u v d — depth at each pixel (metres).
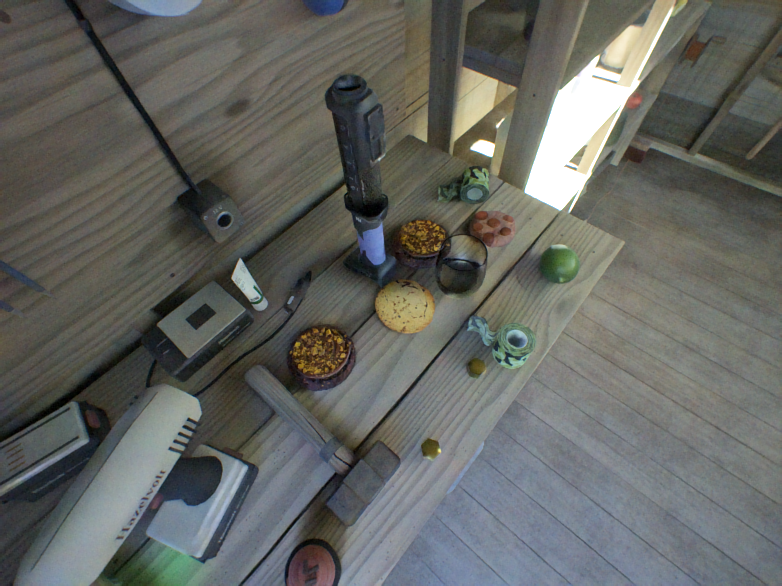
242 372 0.615
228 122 0.540
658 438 1.350
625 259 1.748
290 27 0.533
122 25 0.398
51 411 0.638
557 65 0.655
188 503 0.455
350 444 0.552
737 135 1.876
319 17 0.558
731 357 1.491
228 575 0.478
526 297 0.664
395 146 0.886
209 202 0.534
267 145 0.611
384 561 0.478
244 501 0.520
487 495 1.281
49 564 0.295
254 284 0.629
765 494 1.254
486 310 0.655
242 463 0.493
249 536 0.499
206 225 0.537
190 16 0.437
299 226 0.772
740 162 1.939
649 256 1.751
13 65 0.357
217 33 0.467
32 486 0.502
